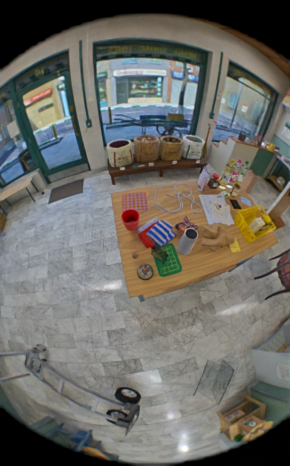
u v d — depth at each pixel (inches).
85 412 22.10
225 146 80.71
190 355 42.49
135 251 30.77
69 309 50.18
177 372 38.63
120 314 51.10
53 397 23.02
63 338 43.09
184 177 93.97
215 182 40.28
